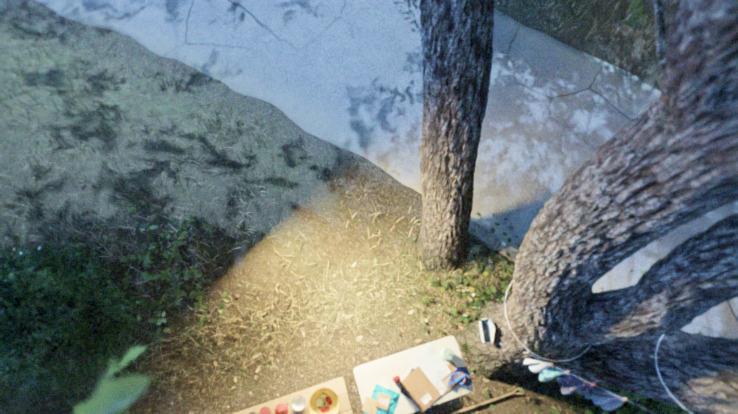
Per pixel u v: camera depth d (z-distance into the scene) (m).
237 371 4.062
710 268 1.796
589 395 3.027
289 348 4.134
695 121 1.196
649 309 2.163
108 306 3.047
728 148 1.164
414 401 3.431
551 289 2.414
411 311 4.341
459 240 3.964
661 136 1.321
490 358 3.897
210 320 3.926
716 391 2.436
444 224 3.700
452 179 3.160
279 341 4.113
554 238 2.111
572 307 2.599
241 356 4.048
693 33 0.984
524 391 4.119
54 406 3.769
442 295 4.427
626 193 1.556
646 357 2.867
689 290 1.933
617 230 1.731
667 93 1.212
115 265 3.317
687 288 1.932
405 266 4.456
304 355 4.154
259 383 4.075
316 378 4.112
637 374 2.910
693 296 1.935
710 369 2.456
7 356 2.552
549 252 2.207
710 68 1.032
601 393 3.061
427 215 3.752
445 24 2.076
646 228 1.618
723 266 1.749
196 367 3.996
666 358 2.727
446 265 4.396
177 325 3.868
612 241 1.820
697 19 0.944
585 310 2.698
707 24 0.939
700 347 2.589
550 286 2.403
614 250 1.867
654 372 2.797
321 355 4.170
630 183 1.529
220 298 3.544
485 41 2.220
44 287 2.789
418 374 3.508
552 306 2.575
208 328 3.941
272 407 3.530
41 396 3.744
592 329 2.670
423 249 4.414
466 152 2.867
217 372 4.034
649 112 1.422
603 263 2.012
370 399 3.426
